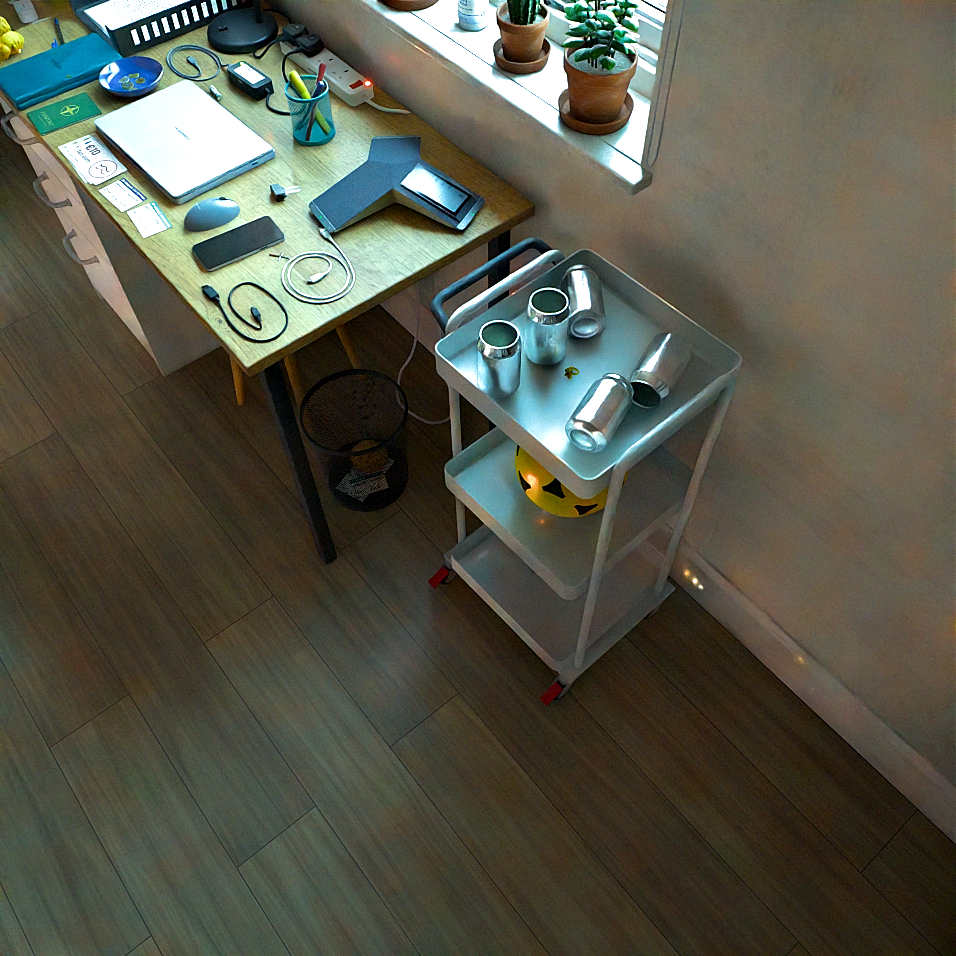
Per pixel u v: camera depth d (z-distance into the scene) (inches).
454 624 76.06
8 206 108.23
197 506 83.19
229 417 89.17
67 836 66.61
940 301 42.33
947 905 63.20
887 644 60.14
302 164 65.50
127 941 62.55
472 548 76.16
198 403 90.25
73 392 91.29
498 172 66.32
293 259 59.62
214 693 72.83
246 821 67.08
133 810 67.63
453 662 74.11
